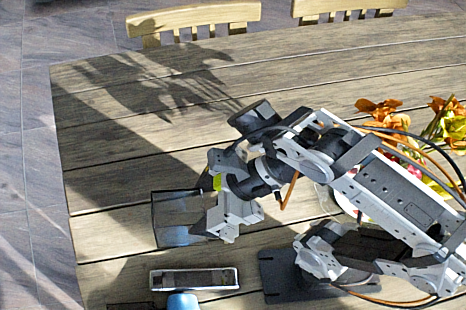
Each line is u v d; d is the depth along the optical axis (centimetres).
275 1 273.7
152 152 117.8
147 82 131.3
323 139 65.4
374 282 98.5
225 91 129.4
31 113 223.4
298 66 135.2
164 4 271.6
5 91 232.0
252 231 106.7
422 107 128.0
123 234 105.4
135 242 104.3
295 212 109.0
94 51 248.1
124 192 111.2
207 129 122.0
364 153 62.8
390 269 72.8
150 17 137.6
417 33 145.3
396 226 62.3
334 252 80.4
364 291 96.9
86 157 116.8
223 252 103.2
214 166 69.8
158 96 128.3
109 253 102.7
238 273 98.2
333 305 96.2
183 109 125.7
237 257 102.6
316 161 63.0
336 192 111.4
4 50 250.2
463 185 67.6
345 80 132.7
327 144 64.2
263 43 140.7
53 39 254.5
